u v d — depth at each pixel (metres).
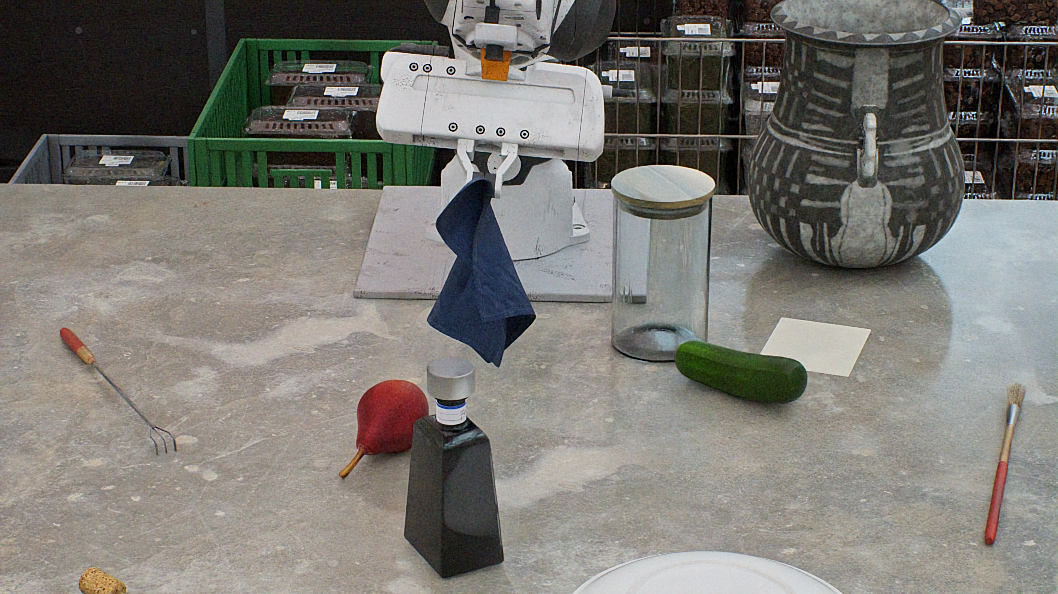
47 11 4.640
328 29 4.631
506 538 1.992
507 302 1.991
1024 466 2.114
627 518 2.025
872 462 2.122
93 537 1.994
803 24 2.429
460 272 2.036
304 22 4.627
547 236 2.550
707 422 2.197
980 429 2.183
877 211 2.441
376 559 1.959
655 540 1.989
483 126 1.991
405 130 1.993
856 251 2.469
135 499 2.057
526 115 1.995
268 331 2.391
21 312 2.436
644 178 2.302
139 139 4.666
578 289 2.465
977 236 2.631
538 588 1.915
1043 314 2.430
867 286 2.498
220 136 4.324
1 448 2.148
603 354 2.338
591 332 2.388
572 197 2.601
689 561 1.900
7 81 4.705
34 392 2.258
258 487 2.078
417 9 4.606
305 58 4.584
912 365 2.314
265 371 2.302
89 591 1.890
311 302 2.459
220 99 4.324
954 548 1.976
